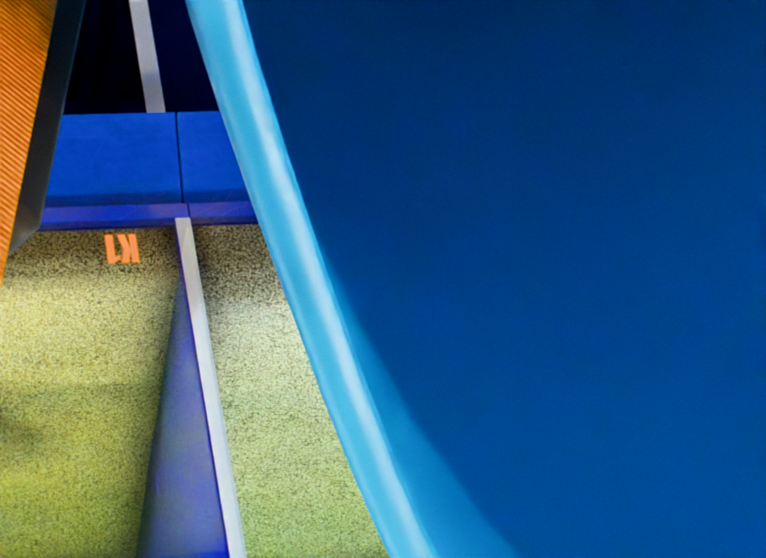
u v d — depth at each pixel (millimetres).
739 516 120
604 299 140
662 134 156
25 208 89
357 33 174
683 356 134
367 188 147
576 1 177
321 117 154
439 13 180
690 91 160
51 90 97
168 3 1631
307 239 93
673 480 123
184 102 1722
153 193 1364
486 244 147
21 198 89
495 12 179
